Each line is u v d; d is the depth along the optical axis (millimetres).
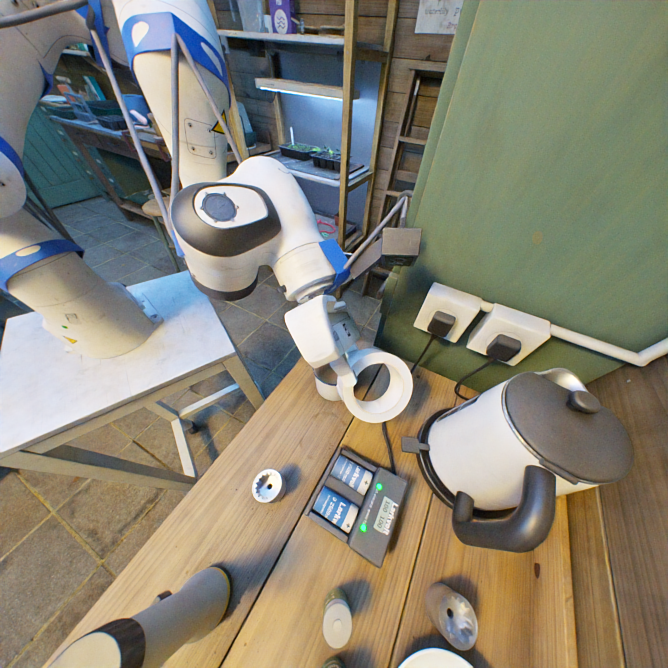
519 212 276
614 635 227
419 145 1359
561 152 229
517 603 298
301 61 1337
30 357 477
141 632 163
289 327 243
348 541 296
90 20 281
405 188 1550
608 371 358
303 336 238
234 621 275
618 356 318
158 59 246
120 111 1925
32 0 269
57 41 302
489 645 275
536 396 239
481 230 307
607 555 262
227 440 1213
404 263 306
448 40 1052
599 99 198
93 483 1063
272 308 1855
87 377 456
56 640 783
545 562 307
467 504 306
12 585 855
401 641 273
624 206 234
